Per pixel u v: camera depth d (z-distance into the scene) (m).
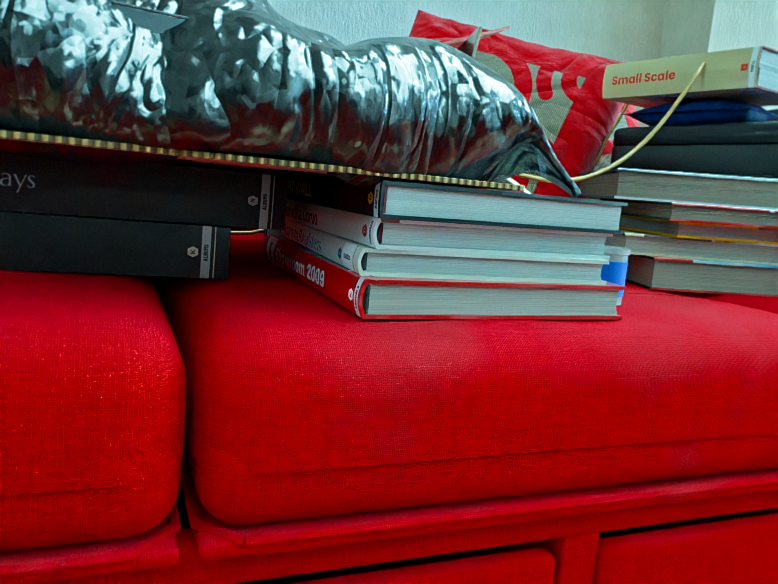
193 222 0.562
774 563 0.629
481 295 0.498
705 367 0.527
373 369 0.420
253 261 0.712
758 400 0.551
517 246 0.518
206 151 0.398
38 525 0.358
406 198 0.464
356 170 0.439
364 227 0.482
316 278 0.547
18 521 0.353
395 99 0.427
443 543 0.483
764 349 0.559
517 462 0.471
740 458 0.559
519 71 1.153
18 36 0.337
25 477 0.349
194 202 0.558
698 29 1.773
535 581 0.521
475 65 0.468
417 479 0.442
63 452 0.354
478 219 0.491
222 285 0.560
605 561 0.548
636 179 0.844
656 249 0.837
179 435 0.399
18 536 0.357
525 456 0.473
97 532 0.373
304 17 1.514
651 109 1.023
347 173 0.444
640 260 0.854
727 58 0.887
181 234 0.552
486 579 0.502
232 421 0.393
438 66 0.449
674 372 0.514
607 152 1.305
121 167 0.531
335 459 0.415
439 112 0.444
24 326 0.363
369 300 0.461
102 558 0.372
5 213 0.502
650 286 0.823
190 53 0.385
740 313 0.650
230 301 0.497
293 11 1.503
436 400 0.435
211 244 0.562
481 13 1.675
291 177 0.578
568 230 0.522
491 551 0.588
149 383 0.371
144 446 0.373
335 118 0.410
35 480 0.351
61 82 0.350
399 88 0.428
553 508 0.488
